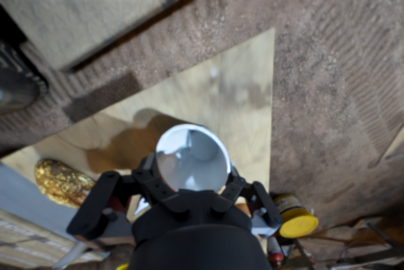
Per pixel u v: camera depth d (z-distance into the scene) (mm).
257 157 217
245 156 216
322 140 868
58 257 1026
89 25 332
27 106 736
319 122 792
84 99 719
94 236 62
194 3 504
